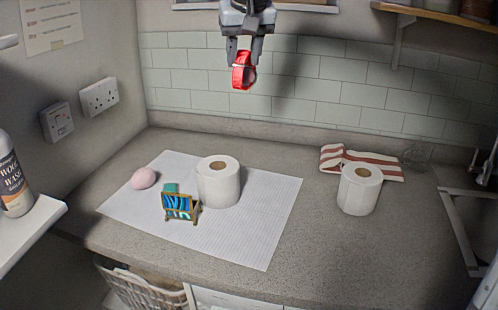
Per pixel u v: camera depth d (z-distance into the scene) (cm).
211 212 72.3
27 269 59.0
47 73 62.4
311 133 101.2
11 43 32.2
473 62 76.8
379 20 79.8
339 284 54.0
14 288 53.8
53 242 69.4
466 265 55.0
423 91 85.8
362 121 95.7
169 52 99.2
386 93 89.3
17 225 41.4
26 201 44.1
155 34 97.0
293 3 81.9
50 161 67.6
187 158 94.3
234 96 102.0
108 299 92.6
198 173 70.1
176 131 111.4
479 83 79.2
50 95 64.8
